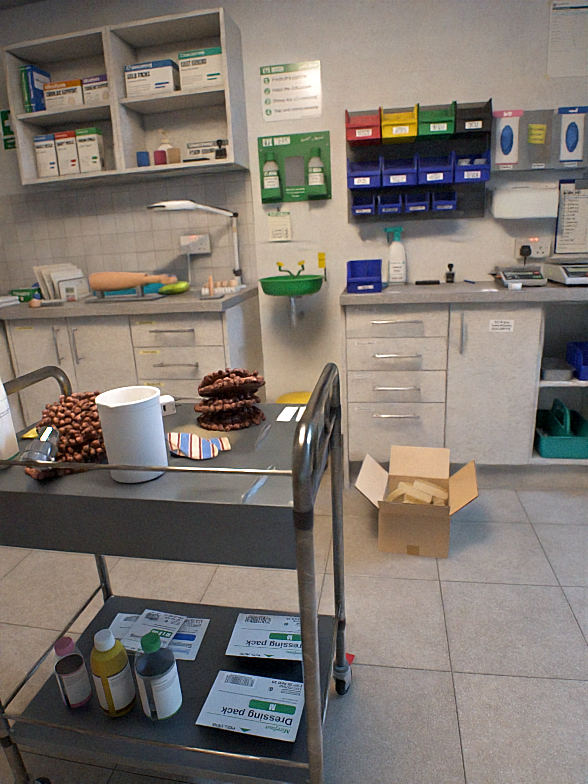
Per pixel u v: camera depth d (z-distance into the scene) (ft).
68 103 7.383
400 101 7.170
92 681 3.454
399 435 7.316
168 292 7.688
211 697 3.192
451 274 7.551
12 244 8.902
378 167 7.399
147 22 6.624
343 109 7.338
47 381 7.524
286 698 3.159
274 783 2.740
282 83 7.358
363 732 3.887
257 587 5.672
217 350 6.886
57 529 2.511
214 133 7.662
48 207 8.572
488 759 3.593
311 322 8.405
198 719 3.038
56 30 7.677
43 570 6.137
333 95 7.302
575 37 6.520
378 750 3.732
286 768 2.800
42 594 5.696
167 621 3.945
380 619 5.083
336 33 7.040
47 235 8.731
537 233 7.378
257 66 7.357
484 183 7.247
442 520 5.841
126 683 3.151
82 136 7.542
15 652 4.844
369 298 6.674
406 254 7.810
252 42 7.266
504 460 7.148
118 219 8.420
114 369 7.257
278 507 2.178
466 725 3.879
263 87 7.420
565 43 6.565
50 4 7.568
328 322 8.354
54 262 8.863
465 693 4.167
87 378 7.383
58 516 2.484
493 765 3.545
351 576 5.770
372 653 4.662
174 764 2.849
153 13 7.367
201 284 8.510
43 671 4.607
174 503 2.269
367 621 5.068
